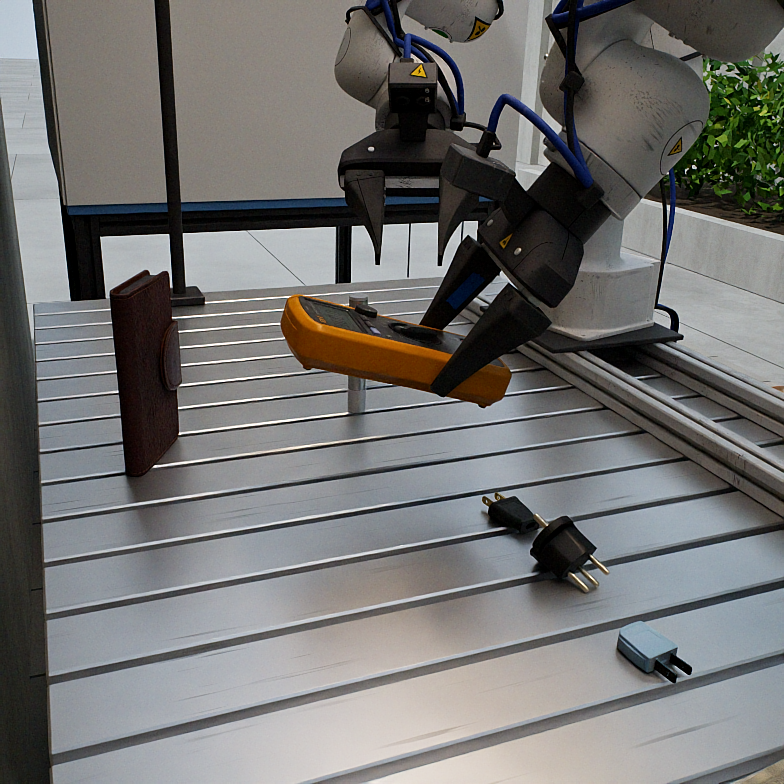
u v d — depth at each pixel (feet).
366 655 1.688
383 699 1.575
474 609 1.839
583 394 3.036
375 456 2.519
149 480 2.337
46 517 2.143
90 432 2.612
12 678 4.433
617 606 1.866
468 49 6.001
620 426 2.782
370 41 2.657
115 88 5.267
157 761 1.422
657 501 2.328
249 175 5.750
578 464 2.512
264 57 5.523
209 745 1.458
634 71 1.934
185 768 1.410
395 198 6.210
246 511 2.197
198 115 5.499
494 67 6.118
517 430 2.726
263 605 1.829
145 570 1.937
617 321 3.301
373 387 3.053
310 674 1.632
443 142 2.572
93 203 5.452
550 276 1.945
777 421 2.756
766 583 1.974
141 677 1.610
